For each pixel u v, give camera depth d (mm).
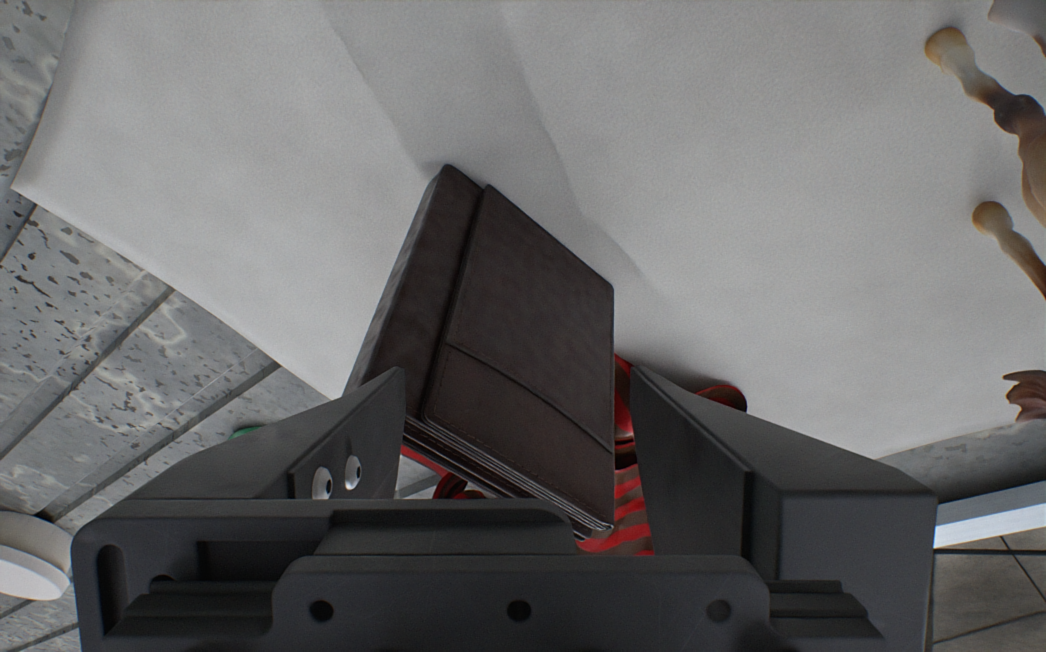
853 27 198
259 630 64
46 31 233
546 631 63
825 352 298
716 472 98
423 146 247
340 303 316
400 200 267
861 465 88
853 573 80
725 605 64
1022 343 280
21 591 576
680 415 115
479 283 215
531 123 235
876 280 265
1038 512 326
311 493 95
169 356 366
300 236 288
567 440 207
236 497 79
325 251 293
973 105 210
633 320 299
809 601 67
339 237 286
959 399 309
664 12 202
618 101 224
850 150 227
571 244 272
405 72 227
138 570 75
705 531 103
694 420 110
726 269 271
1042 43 89
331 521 75
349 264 297
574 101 226
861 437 339
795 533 80
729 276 274
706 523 103
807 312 282
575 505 194
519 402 200
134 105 250
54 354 379
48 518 577
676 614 62
